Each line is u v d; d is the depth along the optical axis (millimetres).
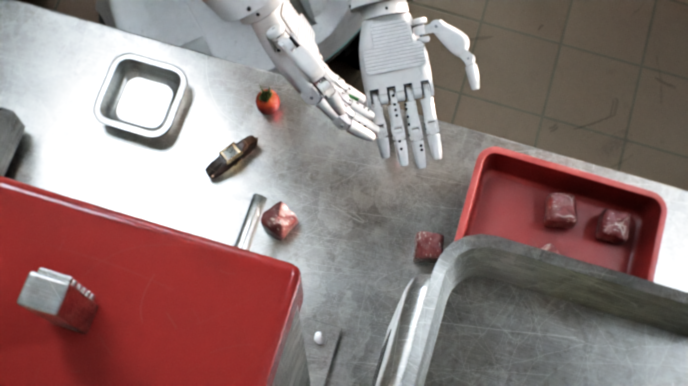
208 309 499
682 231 1081
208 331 495
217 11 838
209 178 1090
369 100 1030
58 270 504
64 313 446
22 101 1116
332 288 1052
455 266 697
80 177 1087
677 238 1078
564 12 2184
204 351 491
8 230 510
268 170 1095
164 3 1746
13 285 501
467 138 1112
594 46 2157
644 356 716
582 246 1069
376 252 1066
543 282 713
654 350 718
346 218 1078
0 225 511
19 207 514
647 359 715
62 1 2167
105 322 495
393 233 1073
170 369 488
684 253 1073
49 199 516
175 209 1077
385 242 1070
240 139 1106
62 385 484
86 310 479
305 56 814
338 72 2123
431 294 674
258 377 489
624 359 715
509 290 730
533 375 710
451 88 2116
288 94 1126
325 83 825
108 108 1105
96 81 1126
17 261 505
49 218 513
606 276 681
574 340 719
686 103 2116
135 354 490
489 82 2123
